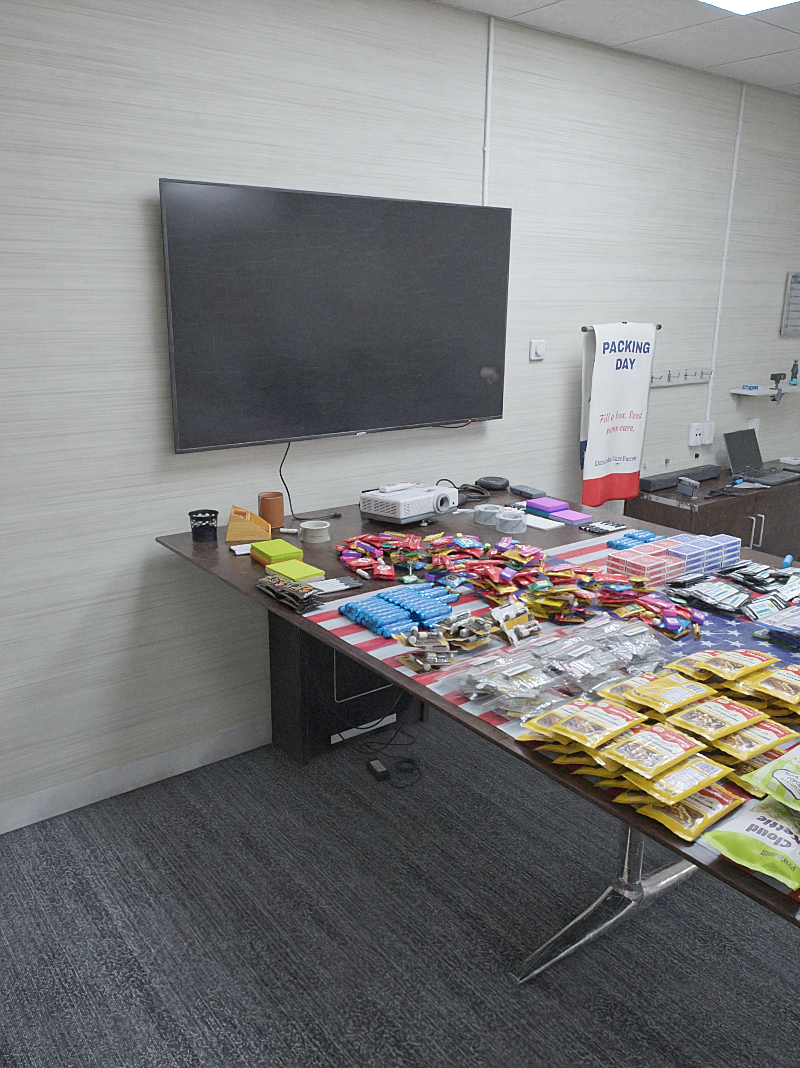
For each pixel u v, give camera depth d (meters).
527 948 2.362
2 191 2.409
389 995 2.200
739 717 1.561
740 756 1.472
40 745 2.839
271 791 3.072
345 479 3.339
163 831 2.840
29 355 2.548
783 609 2.205
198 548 2.759
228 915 2.469
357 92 2.999
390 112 3.095
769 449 5.168
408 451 3.497
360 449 3.350
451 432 3.613
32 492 2.642
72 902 2.511
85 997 2.180
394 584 2.455
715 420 4.759
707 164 4.225
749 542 4.458
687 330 4.426
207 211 2.694
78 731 2.908
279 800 3.019
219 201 2.710
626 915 2.397
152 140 2.621
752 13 3.142
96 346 2.659
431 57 3.147
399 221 3.130
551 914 2.491
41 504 2.666
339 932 2.410
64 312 2.580
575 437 4.091
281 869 2.665
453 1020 2.128
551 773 1.516
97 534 2.794
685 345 4.444
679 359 4.440
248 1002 2.172
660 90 3.908
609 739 1.494
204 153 2.726
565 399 3.990
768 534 4.557
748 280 4.650
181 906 2.501
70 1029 2.086
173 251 2.658
